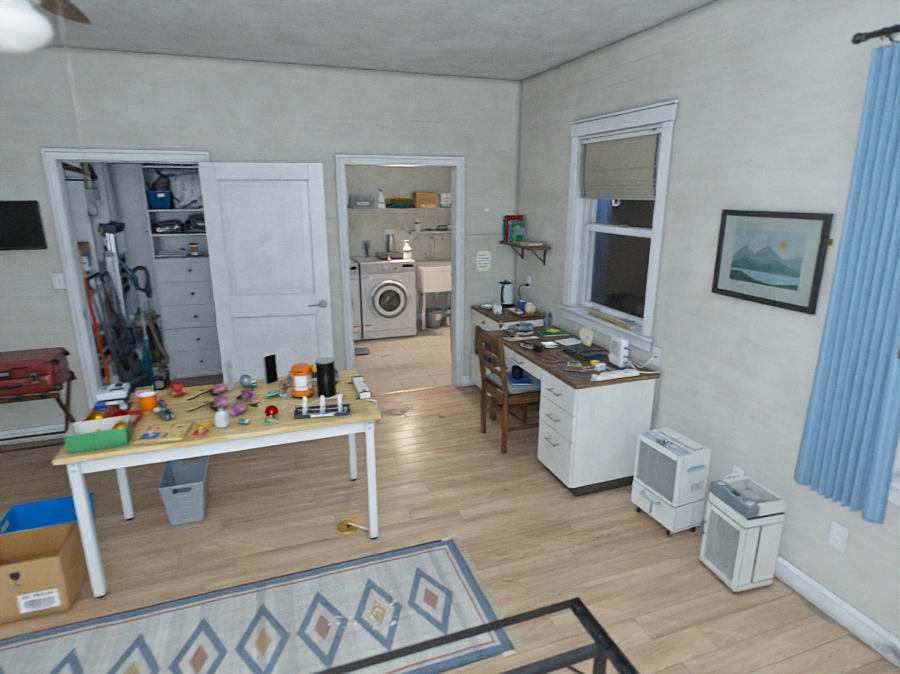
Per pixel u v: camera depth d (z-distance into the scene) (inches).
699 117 110.41
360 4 105.87
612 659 68.49
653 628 90.10
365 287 255.78
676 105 115.62
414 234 289.48
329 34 126.25
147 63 144.19
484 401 160.06
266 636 88.24
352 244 279.60
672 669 82.43
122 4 105.89
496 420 171.56
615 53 133.51
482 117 178.70
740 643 87.12
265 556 107.81
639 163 129.42
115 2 104.76
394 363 228.06
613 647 69.68
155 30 123.10
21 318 148.85
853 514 87.62
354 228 277.91
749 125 99.55
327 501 126.90
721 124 105.42
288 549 109.92
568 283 162.12
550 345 146.40
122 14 111.91
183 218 208.45
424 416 174.61
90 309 161.03
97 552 95.12
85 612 93.51
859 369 79.90
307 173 158.29
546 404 133.65
